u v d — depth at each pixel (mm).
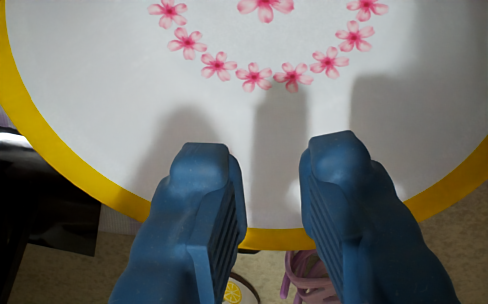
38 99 352
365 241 216
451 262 473
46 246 497
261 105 392
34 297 538
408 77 361
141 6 361
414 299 198
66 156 369
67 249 497
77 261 507
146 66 379
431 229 456
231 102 392
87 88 365
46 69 349
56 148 366
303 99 387
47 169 443
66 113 362
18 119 355
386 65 368
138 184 383
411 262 207
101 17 357
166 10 362
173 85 386
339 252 220
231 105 393
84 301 535
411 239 215
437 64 348
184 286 215
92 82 366
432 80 352
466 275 480
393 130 370
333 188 231
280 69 377
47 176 447
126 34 368
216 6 358
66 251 502
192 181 235
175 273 213
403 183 368
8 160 441
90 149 372
